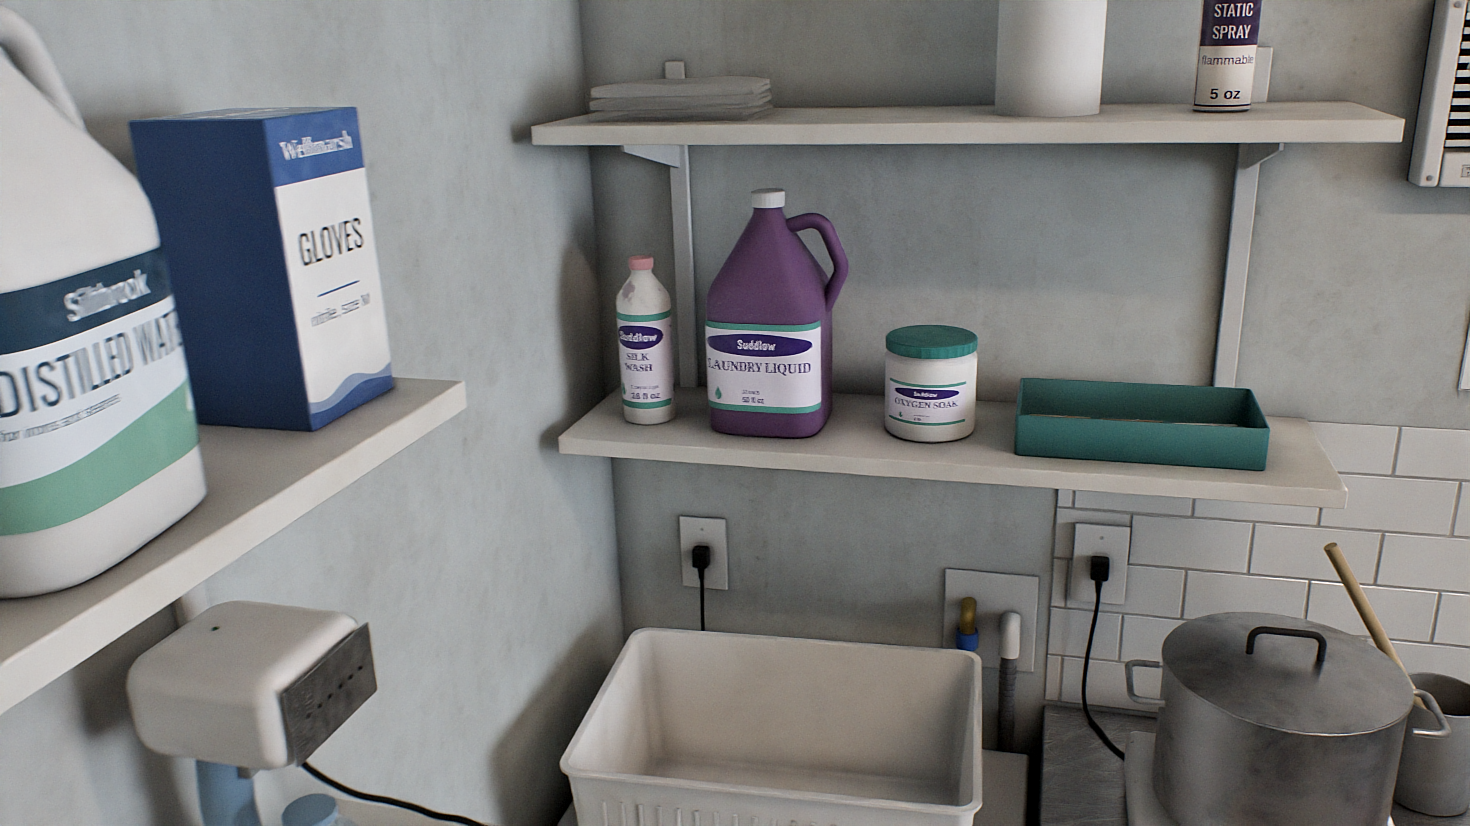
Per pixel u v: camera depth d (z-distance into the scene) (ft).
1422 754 4.522
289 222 2.361
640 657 5.239
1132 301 4.721
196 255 2.412
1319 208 4.427
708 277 5.175
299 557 3.286
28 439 1.700
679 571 5.709
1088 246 4.698
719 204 5.053
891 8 4.606
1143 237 4.631
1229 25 3.860
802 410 4.572
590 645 5.492
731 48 4.823
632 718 5.100
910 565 5.366
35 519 1.731
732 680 5.225
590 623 5.475
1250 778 3.831
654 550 5.708
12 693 1.613
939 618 5.414
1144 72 4.437
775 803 4.157
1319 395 4.646
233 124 2.289
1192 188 4.524
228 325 2.447
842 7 4.654
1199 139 3.740
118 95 2.562
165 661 2.468
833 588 5.511
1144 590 5.095
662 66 4.925
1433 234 4.352
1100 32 3.988
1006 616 5.260
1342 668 3.972
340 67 3.340
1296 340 4.602
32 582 1.758
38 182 1.717
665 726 5.356
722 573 5.618
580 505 5.273
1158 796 4.233
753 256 4.506
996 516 5.176
